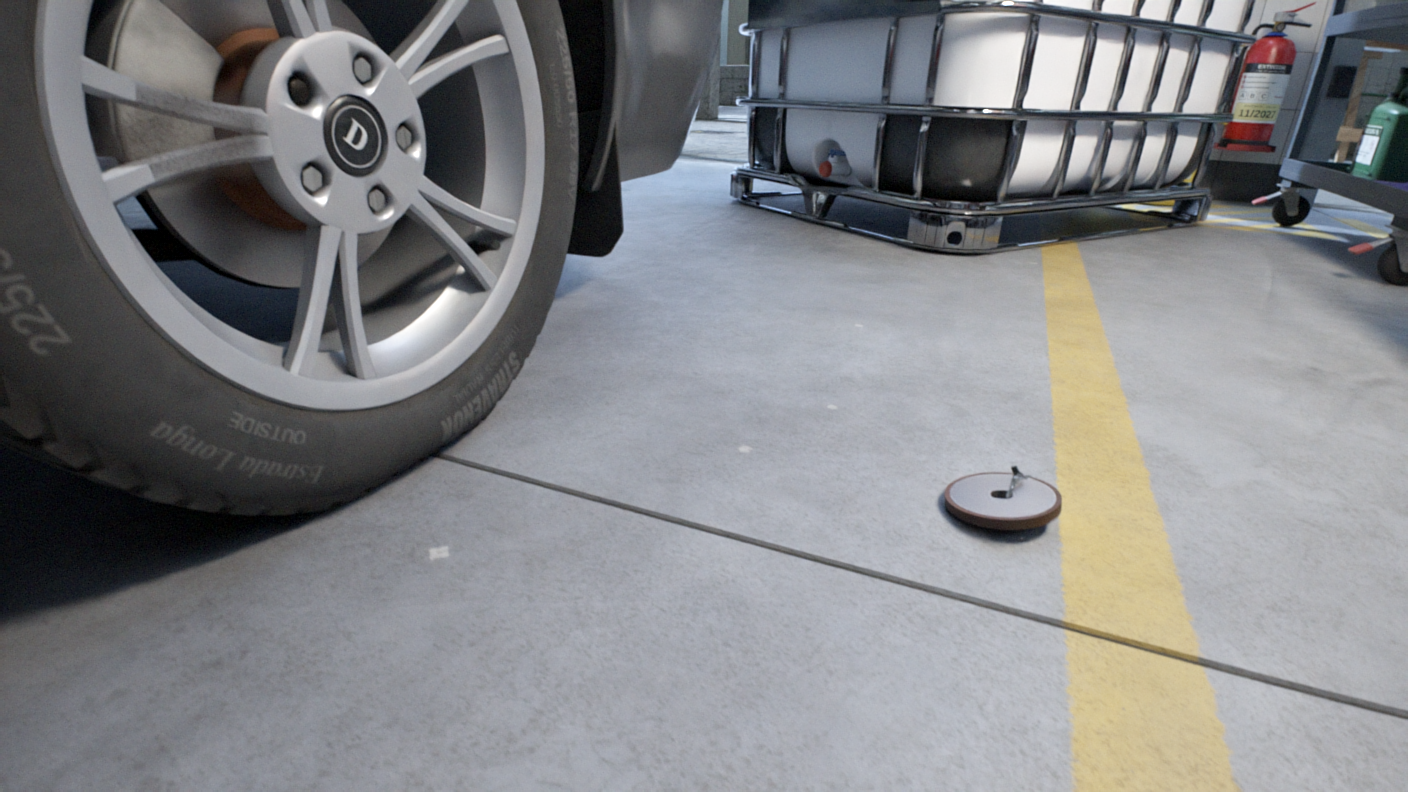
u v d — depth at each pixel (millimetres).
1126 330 1146
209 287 1294
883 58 1680
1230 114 1967
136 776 378
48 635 474
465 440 750
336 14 617
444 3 625
